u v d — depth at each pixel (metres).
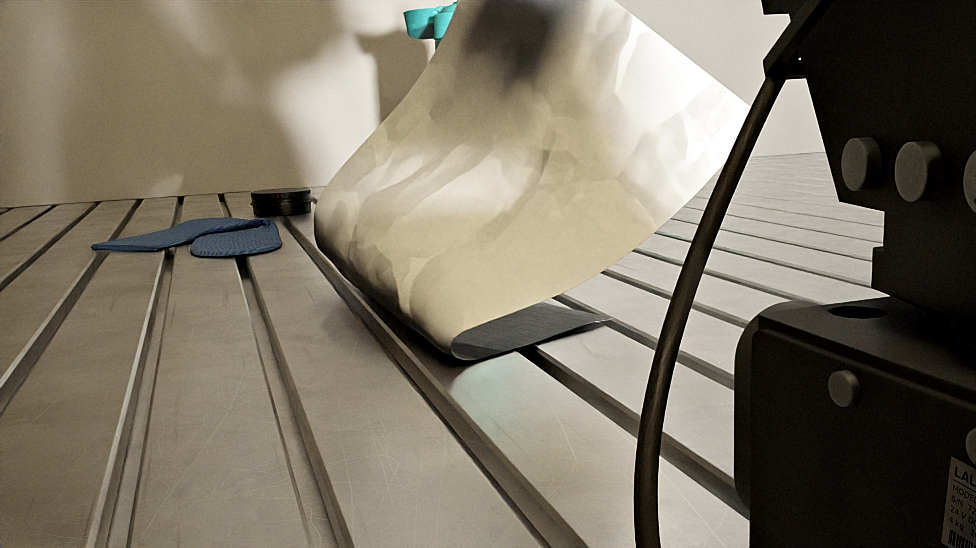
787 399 0.161
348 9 1.299
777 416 0.164
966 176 0.128
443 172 0.475
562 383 0.374
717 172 1.269
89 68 1.208
